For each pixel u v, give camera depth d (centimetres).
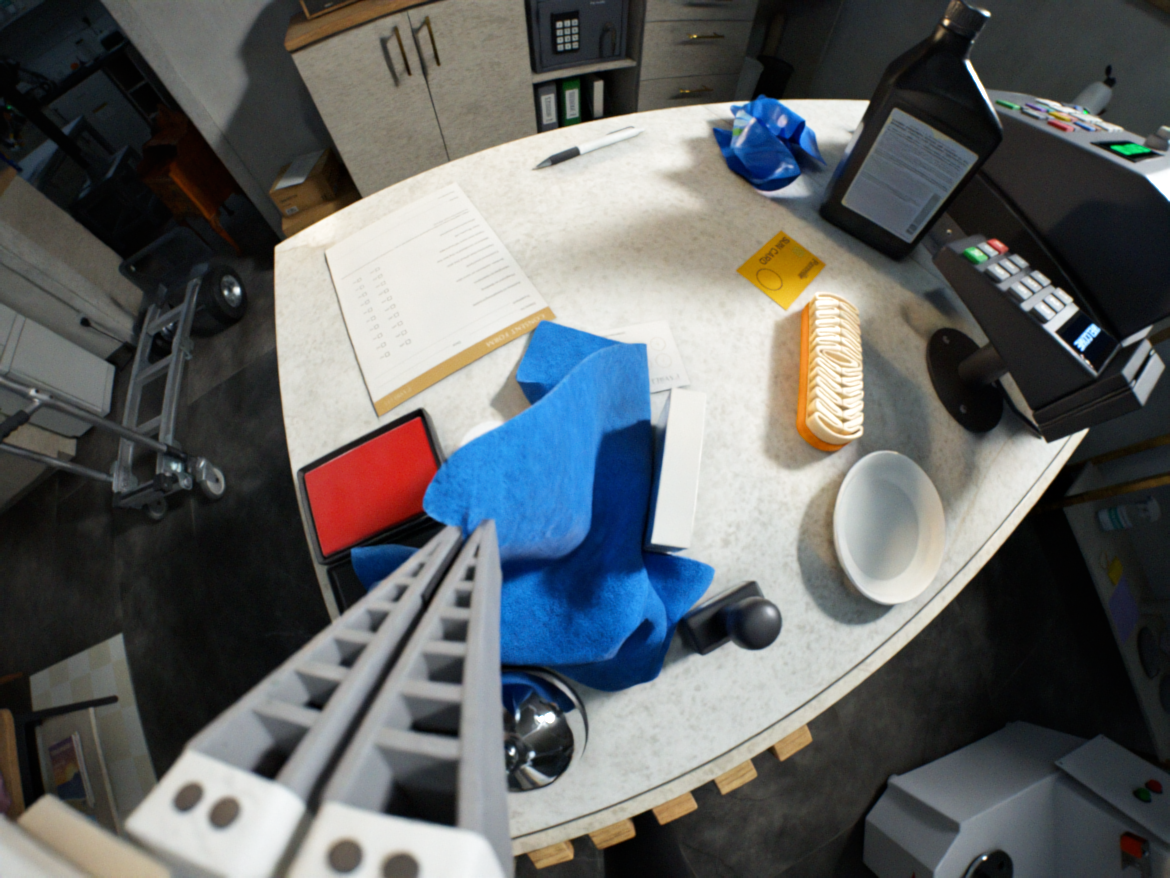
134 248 171.6
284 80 93.8
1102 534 85.0
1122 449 81.3
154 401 131.9
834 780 87.9
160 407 130.8
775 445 27.8
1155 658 66.9
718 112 41.5
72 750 70.5
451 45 88.7
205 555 111.4
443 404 29.0
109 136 167.6
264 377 132.7
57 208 98.2
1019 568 104.1
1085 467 93.9
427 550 10.3
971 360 27.2
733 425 28.3
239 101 90.7
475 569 9.4
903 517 25.5
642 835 44.9
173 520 115.1
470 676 5.9
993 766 68.3
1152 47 37.5
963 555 24.6
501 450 13.5
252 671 99.7
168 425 99.3
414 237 34.1
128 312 133.2
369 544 24.6
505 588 23.7
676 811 20.3
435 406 29.0
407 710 5.5
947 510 25.8
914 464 25.2
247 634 103.5
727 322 30.9
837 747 91.5
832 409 25.8
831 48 126.1
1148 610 71.8
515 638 22.6
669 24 103.1
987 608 100.9
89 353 122.0
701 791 90.2
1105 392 14.8
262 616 105.8
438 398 29.2
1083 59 51.9
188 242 111.5
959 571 24.4
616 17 100.0
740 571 25.2
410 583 8.7
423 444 26.7
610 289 31.8
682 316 31.0
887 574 24.2
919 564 24.0
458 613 7.7
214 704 94.6
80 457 124.1
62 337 106.9
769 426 28.2
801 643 23.5
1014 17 60.5
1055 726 82.7
